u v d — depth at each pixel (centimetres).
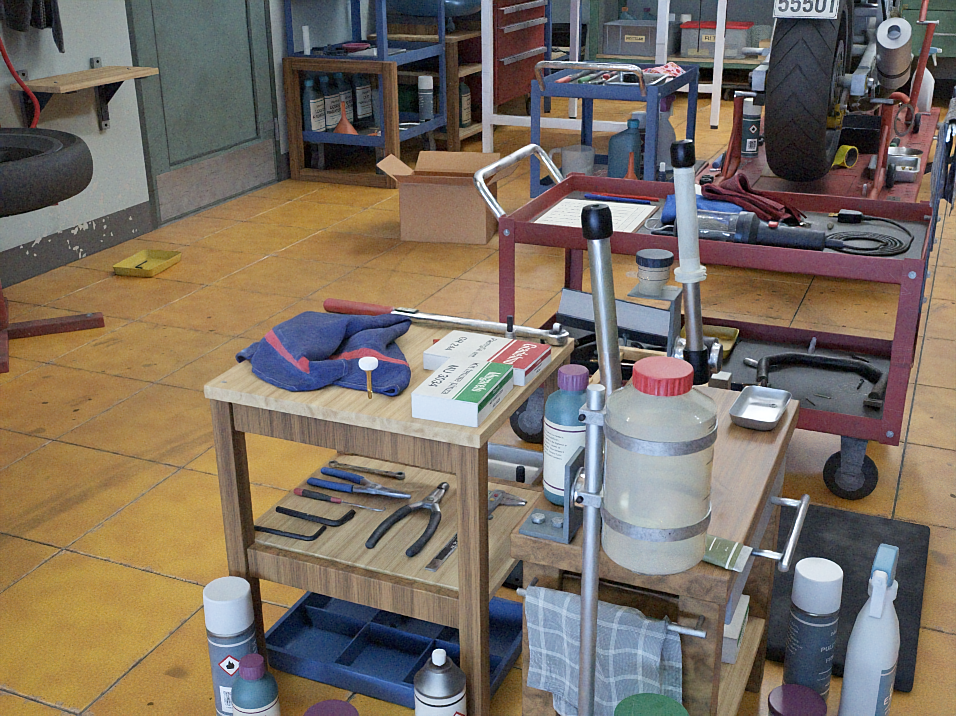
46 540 200.5
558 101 652.6
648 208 232.0
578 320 229.3
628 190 244.7
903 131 448.4
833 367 228.3
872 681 145.5
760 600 153.7
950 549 194.4
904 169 382.0
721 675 142.9
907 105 434.2
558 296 323.8
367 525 157.3
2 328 293.8
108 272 350.3
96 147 364.6
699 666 114.6
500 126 579.3
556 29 676.1
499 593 183.4
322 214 414.6
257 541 154.0
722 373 168.7
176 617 178.1
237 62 430.2
